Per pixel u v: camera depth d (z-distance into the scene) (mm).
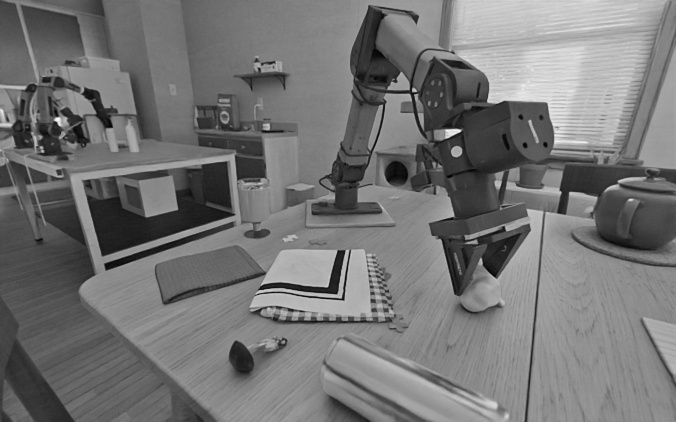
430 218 781
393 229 702
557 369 318
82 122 2099
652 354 340
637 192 568
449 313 406
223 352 335
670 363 320
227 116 3093
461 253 380
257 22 2786
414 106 447
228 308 410
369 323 385
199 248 590
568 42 1653
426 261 550
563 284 481
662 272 522
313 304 402
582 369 319
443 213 823
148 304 416
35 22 3830
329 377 259
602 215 611
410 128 2229
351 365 255
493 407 214
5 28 3637
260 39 2817
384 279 473
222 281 462
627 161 1578
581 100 1672
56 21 3984
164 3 3187
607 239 625
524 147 295
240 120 3260
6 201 3449
